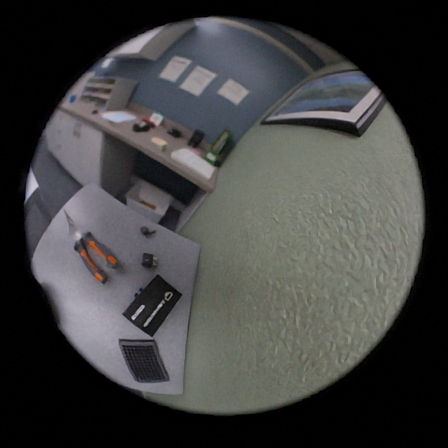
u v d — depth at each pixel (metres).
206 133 0.935
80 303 0.062
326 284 0.074
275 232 0.169
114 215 0.237
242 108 0.757
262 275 0.147
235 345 0.100
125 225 0.249
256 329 0.100
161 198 1.294
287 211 0.168
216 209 0.460
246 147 0.589
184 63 0.393
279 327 0.083
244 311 0.132
